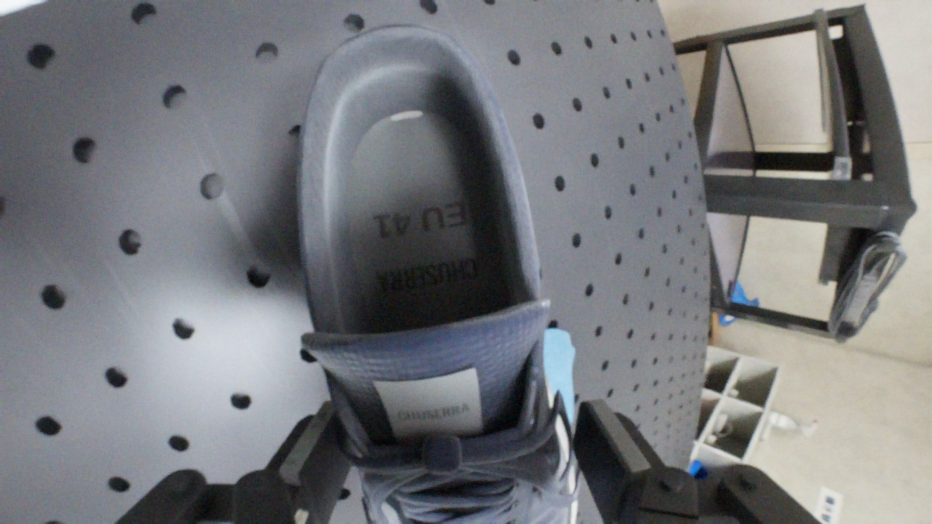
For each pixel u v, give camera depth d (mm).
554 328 275
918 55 520
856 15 388
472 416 67
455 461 60
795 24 504
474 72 81
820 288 1193
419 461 62
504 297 127
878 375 929
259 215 145
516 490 77
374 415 69
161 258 118
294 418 163
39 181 78
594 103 270
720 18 1012
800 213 390
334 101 86
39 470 78
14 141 70
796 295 1336
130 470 106
